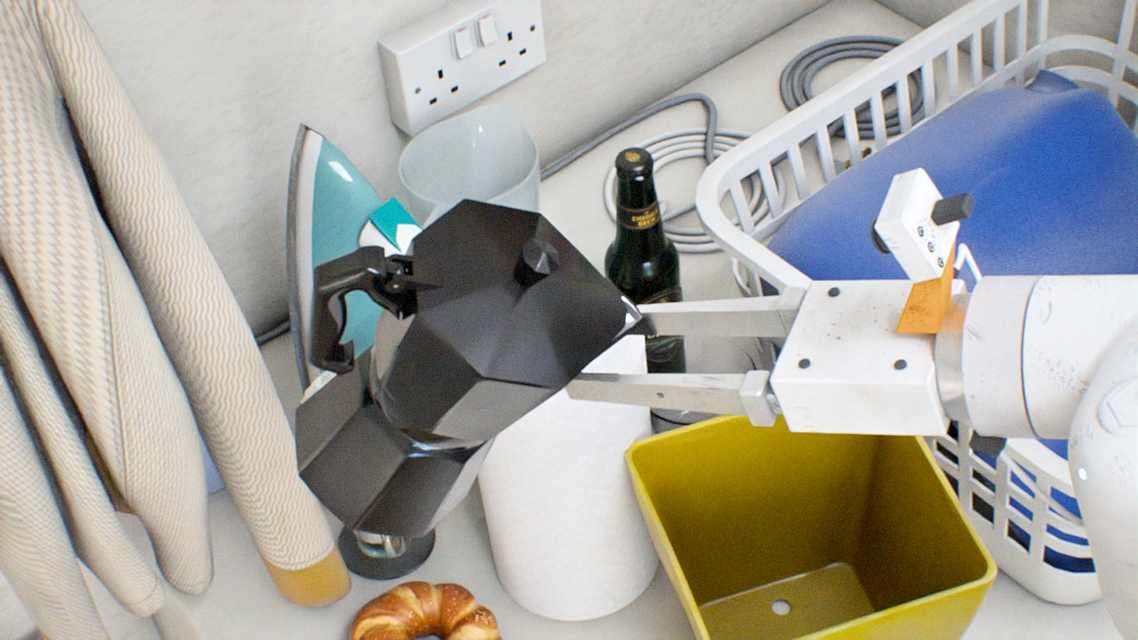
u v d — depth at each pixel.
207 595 1.303
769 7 1.722
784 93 1.662
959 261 0.857
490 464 1.165
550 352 0.854
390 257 0.843
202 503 1.133
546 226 0.901
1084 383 0.741
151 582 1.131
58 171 0.984
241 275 1.449
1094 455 0.670
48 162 0.978
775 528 1.240
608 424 1.124
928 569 1.156
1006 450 1.095
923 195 0.754
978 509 1.295
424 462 0.927
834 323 0.830
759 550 1.247
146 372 1.037
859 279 1.235
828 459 1.219
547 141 1.613
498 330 0.844
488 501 1.210
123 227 1.039
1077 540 1.206
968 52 1.701
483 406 0.867
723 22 1.688
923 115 1.624
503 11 1.443
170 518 1.110
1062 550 1.158
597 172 1.612
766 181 1.338
